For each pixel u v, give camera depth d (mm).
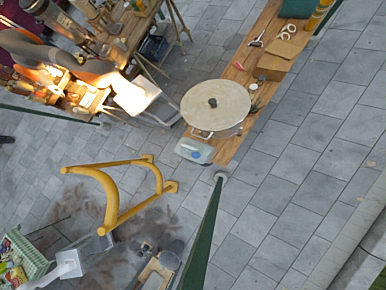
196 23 2135
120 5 1446
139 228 1940
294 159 1556
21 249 1511
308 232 1438
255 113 892
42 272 1495
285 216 1508
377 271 1186
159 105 2118
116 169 2173
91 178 2281
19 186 2728
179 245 1676
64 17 1085
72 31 1167
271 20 1024
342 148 1454
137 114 1242
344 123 1478
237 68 1045
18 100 3117
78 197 2300
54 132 2664
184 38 2157
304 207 1475
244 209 1624
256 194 1611
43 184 2558
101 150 2302
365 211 1341
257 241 1547
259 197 1599
